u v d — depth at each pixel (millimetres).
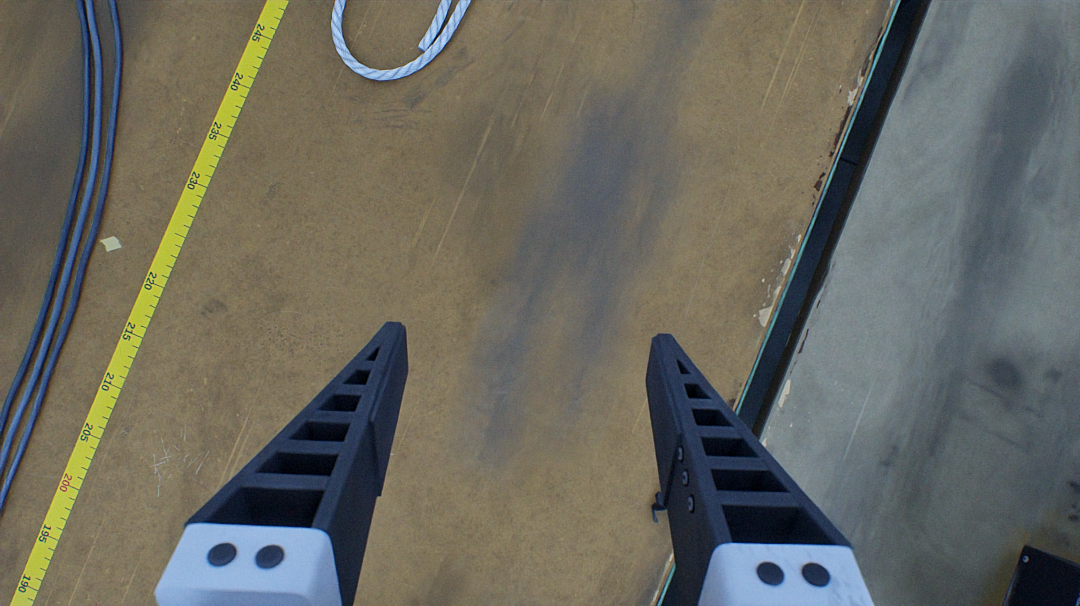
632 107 670
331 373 660
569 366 661
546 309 663
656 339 183
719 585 117
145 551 653
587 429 659
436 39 672
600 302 663
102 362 659
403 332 179
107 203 665
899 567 655
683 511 145
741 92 671
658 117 670
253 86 669
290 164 667
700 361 662
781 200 667
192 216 664
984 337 664
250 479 128
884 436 660
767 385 1539
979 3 675
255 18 672
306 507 130
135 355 659
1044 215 668
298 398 659
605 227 666
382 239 664
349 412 147
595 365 661
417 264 664
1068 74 673
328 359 660
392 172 667
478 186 665
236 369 659
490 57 671
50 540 652
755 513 131
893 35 1569
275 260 663
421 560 654
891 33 1569
